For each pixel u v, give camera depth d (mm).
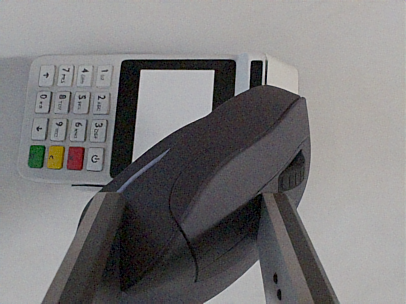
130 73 239
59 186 265
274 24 277
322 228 255
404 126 263
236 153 114
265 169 121
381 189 258
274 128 124
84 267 88
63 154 238
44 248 259
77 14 283
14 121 272
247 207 119
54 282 84
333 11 277
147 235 105
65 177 236
